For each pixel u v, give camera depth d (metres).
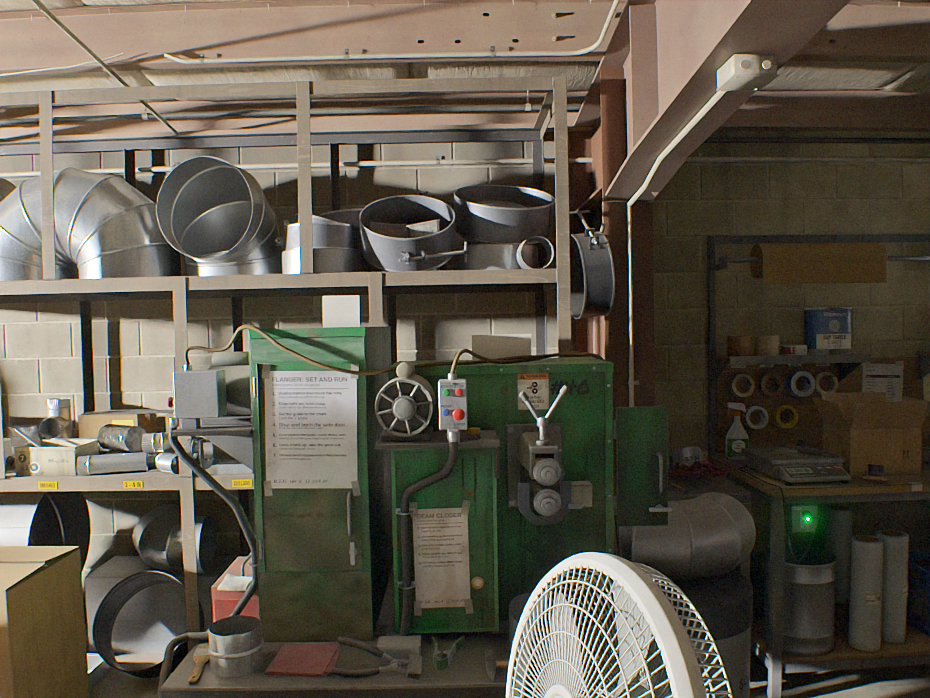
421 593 1.766
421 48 2.637
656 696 1.026
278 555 1.780
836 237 3.442
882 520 3.532
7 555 2.468
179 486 2.682
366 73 3.043
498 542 1.901
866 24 2.655
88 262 2.781
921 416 2.829
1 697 2.173
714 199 3.464
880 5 2.651
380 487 2.060
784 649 2.828
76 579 2.582
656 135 2.116
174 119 3.408
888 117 3.452
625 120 2.744
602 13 2.641
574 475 1.897
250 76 3.035
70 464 2.708
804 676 2.985
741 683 2.106
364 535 1.785
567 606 1.057
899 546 2.843
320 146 3.429
